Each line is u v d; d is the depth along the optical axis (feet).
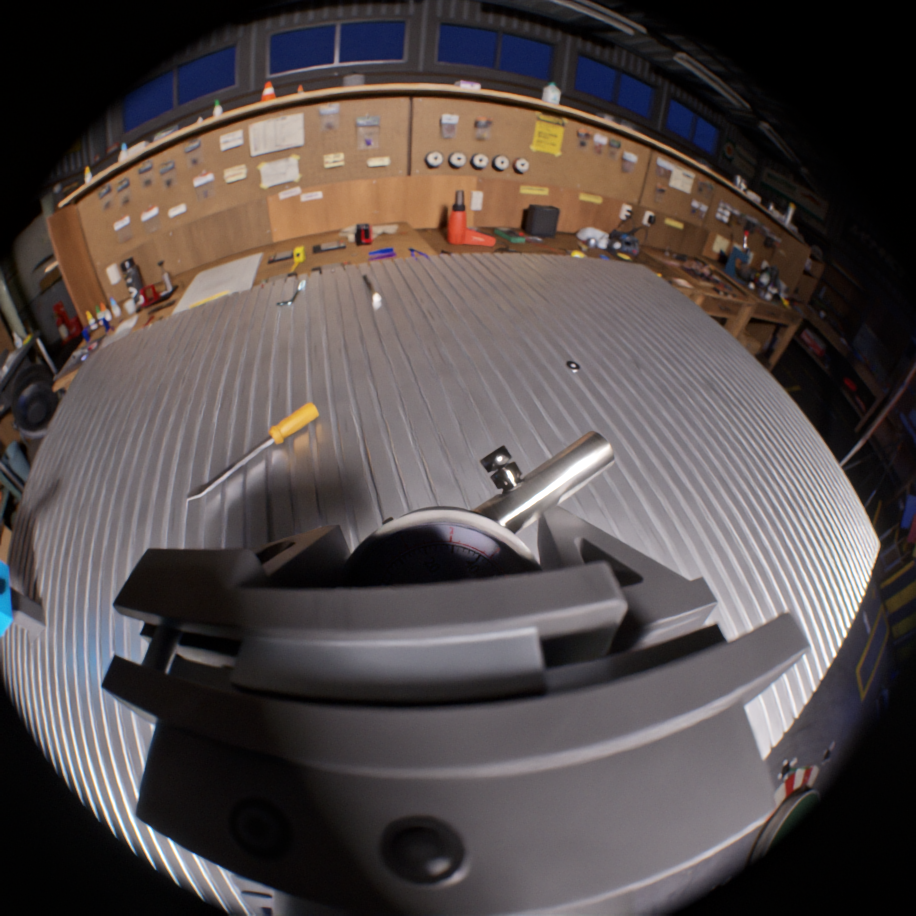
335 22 3.601
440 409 1.548
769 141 7.167
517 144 3.519
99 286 2.768
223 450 1.348
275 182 3.045
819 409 7.361
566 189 4.276
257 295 2.251
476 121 3.123
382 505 1.247
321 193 3.481
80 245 2.016
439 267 2.540
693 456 1.490
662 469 1.433
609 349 1.984
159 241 2.907
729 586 1.095
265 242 3.743
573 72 6.694
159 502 1.161
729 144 8.794
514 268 2.637
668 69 5.490
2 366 2.635
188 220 2.923
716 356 2.165
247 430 1.439
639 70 6.049
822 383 8.808
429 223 4.361
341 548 0.318
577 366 1.811
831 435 6.584
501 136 3.378
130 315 2.777
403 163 3.484
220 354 1.775
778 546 1.199
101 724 0.539
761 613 0.995
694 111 7.552
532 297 2.308
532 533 1.213
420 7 3.660
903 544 2.902
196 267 3.491
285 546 0.262
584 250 4.338
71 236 1.738
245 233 3.502
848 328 9.244
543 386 1.752
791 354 9.624
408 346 1.826
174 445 1.347
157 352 1.859
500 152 3.603
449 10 3.925
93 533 1.012
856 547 1.151
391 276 2.398
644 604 0.202
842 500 1.387
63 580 0.834
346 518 1.209
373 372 1.682
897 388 4.832
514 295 2.344
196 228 3.080
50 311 6.555
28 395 1.860
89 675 0.654
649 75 6.205
